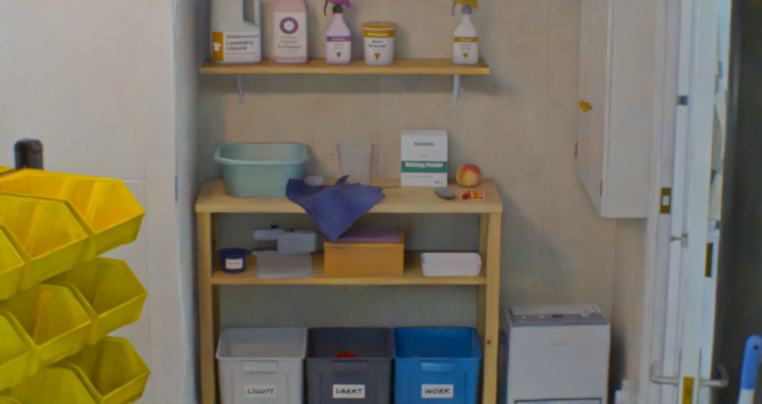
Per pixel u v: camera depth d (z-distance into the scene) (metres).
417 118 5.472
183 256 4.913
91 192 3.700
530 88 5.456
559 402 5.355
